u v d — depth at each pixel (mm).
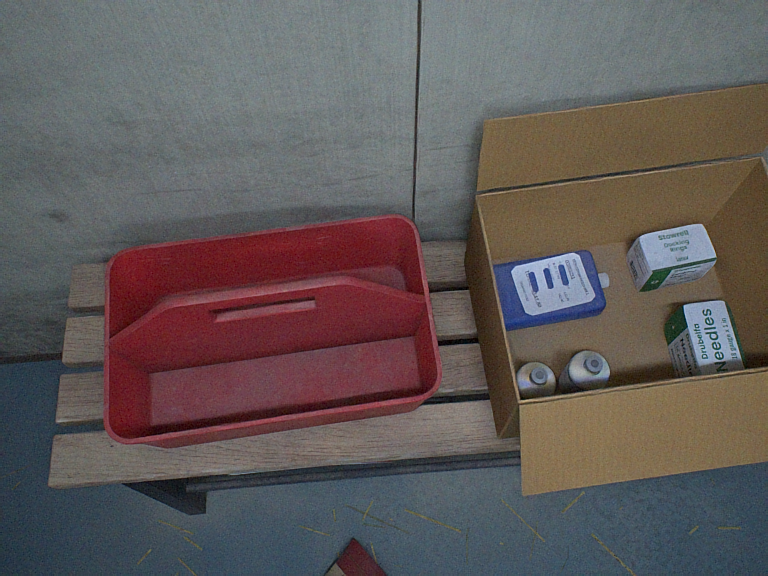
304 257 1068
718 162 964
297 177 969
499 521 1417
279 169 949
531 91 844
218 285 1100
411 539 1404
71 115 824
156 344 956
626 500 1433
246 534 1407
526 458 878
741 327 1070
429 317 960
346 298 911
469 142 926
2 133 846
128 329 915
